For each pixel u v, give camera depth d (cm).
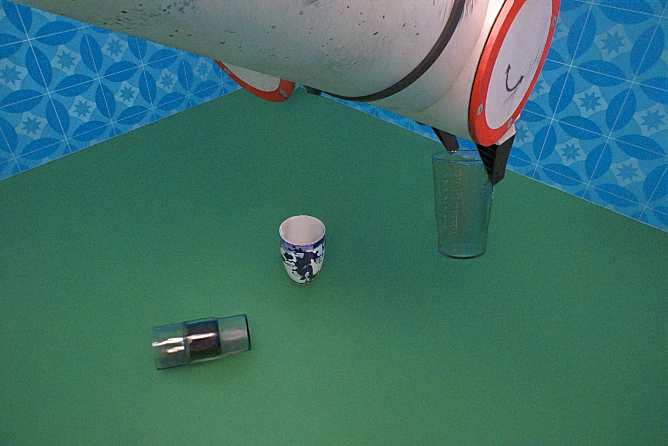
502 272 64.8
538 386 51.3
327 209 74.7
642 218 74.0
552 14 22.2
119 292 60.2
